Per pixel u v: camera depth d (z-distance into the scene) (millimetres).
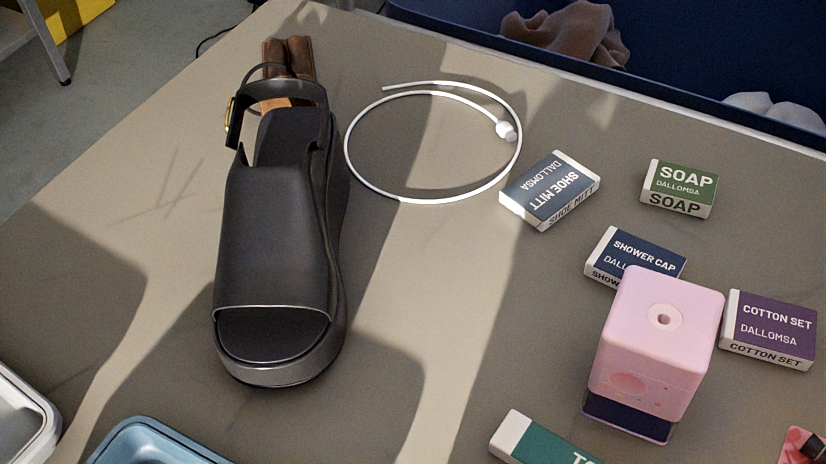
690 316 454
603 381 485
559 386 550
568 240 641
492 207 669
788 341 546
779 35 1199
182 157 730
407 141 731
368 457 520
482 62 809
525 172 674
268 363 523
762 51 1239
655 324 452
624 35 1361
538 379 555
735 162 694
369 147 728
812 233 634
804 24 1162
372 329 589
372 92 783
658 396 469
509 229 652
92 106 2120
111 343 591
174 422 544
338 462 519
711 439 518
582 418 533
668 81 1385
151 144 744
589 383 499
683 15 1267
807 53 1196
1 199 1892
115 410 552
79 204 694
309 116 636
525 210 646
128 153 737
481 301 603
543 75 790
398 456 520
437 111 759
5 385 550
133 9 2446
